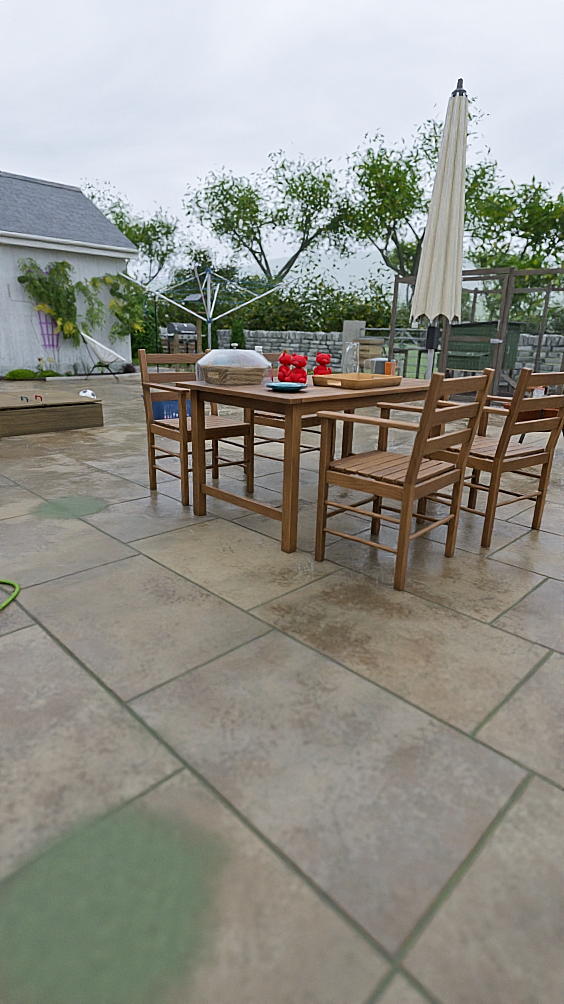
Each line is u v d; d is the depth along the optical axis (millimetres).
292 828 1138
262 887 1016
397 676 1655
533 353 11388
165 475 3859
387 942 929
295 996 850
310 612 2021
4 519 2913
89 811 1165
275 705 1512
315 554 2465
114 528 2813
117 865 1049
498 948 925
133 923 948
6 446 4644
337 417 2208
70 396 5829
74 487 3512
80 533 2733
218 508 3174
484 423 3114
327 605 2076
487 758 1342
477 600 2148
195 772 1282
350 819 1163
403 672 1676
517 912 984
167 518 2983
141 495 3382
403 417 6899
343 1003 843
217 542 2664
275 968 887
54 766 1282
